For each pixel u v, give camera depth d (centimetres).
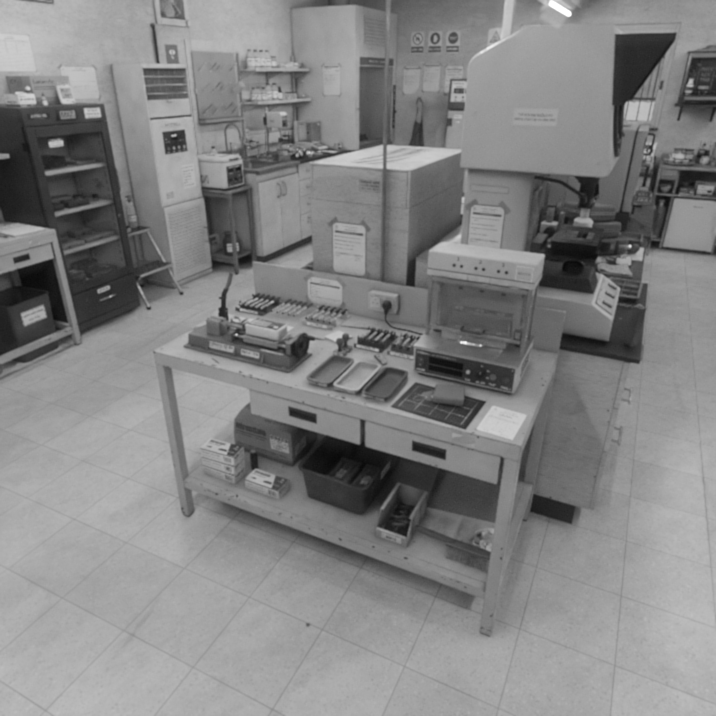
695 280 518.5
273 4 589.7
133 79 425.8
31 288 377.6
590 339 210.0
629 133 329.2
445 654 183.9
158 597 203.6
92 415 311.7
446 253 177.5
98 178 410.2
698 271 542.2
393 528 203.5
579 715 166.5
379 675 177.4
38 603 201.2
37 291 375.9
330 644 187.0
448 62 673.2
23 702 169.6
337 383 181.3
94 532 232.4
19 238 338.8
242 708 168.1
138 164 457.0
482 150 195.8
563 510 236.3
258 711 167.3
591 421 214.6
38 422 305.4
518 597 204.0
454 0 644.3
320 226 234.0
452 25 655.4
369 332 214.9
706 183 580.6
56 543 226.9
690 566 217.0
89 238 404.2
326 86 632.4
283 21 610.2
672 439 292.5
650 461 275.8
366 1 686.3
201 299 472.0
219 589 206.8
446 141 697.0
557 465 228.6
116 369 360.2
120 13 431.2
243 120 579.1
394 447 175.0
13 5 361.3
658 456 279.5
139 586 208.0
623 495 253.5
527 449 231.7
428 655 183.6
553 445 225.8
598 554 222.3
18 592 205.4
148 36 458.2
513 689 173.5
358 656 183.2
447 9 651.1
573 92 176.9
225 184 497.1
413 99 708.1
